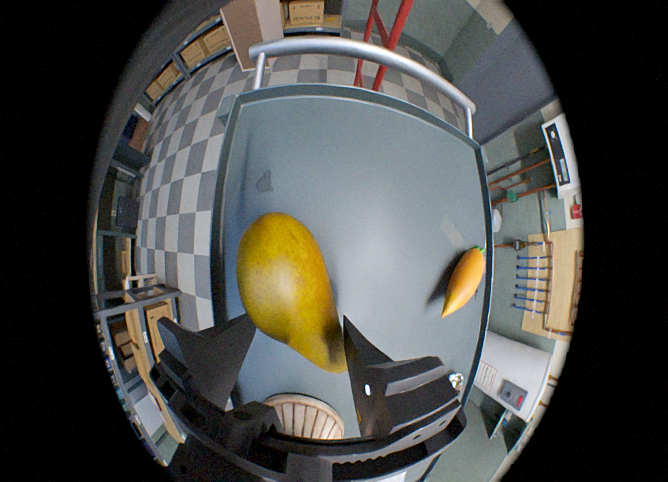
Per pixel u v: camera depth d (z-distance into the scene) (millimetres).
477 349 165
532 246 460
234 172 145
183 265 887
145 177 806
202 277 912
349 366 85
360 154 161
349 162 159
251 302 73
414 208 164
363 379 59
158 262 829
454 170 177
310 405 130
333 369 106
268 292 72
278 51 128
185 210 913
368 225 157
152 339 416
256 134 149
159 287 710
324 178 155
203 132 960
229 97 128
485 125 1017
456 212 173
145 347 300
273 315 74
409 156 168
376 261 156
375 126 165
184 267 888
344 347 100
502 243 867
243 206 144
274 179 149
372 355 66
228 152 142
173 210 890
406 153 168
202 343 51
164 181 875
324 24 992
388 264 157
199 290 901
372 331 152
